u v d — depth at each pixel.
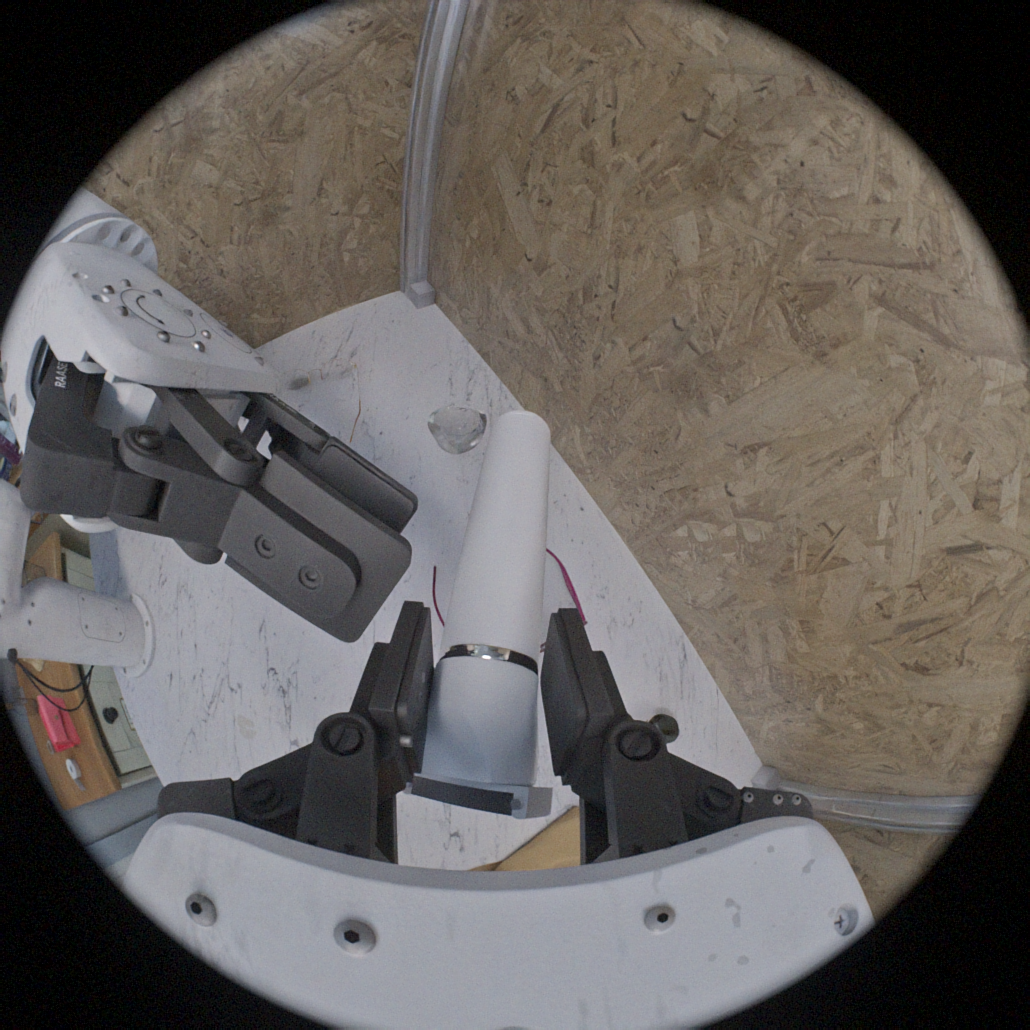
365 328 0.527
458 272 0.464
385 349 0.517
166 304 0.053
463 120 0.248
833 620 0.231
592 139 0.181
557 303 0.350
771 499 0.255
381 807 0.055
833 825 0.212
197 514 0.051
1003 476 0.059
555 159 0.222
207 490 0.051
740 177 0.126
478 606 0.104
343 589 0.069
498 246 0.364
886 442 0.143
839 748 0.244
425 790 0.079
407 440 0.467
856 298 0.117
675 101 0.108
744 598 0.330
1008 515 0.058
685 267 0.212
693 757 0.387
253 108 0.119
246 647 0.326
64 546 0.362
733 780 0.379
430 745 0.081
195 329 0.062
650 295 0.255
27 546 0.234
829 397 0.171
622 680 0.412
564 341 0.377
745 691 0.381
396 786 0.058
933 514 0.121
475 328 0.515
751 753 0.401
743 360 0.219
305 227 0.342
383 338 0.525
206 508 0.053
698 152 0.133
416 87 0.203
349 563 0.069
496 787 0.072
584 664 0.074
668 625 0.452
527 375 0.473
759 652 0.336
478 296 0.460
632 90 0.120
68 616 0.138
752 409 0.234
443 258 0.473
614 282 0.276
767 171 0.108
